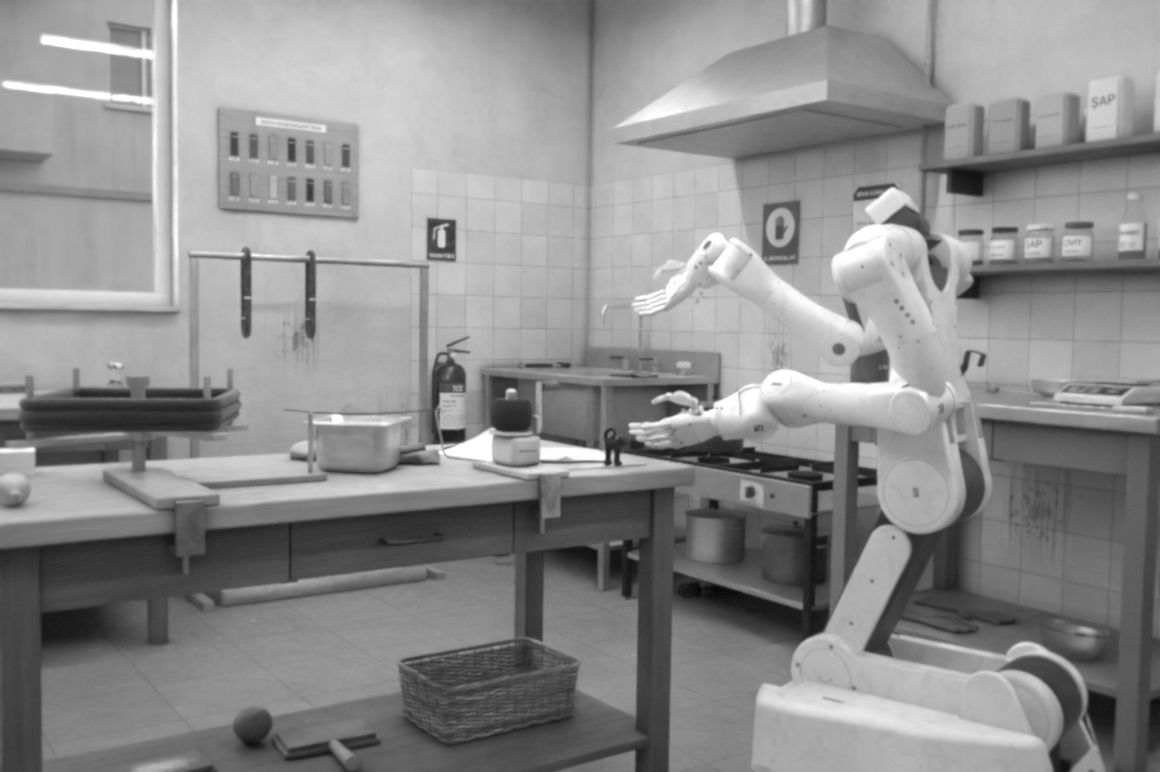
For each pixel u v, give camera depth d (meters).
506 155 5.239
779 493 3.659
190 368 4.177
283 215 4.643
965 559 3.772
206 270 4.475
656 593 2.354
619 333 5.348
